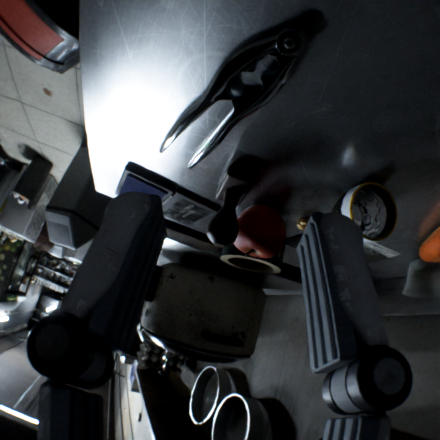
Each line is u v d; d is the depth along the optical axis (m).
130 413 2.344
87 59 0.158
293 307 0.765
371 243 0.340
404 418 0.310
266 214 0.288
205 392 0.976
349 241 0.053
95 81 0.180
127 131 0.238
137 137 0.244
